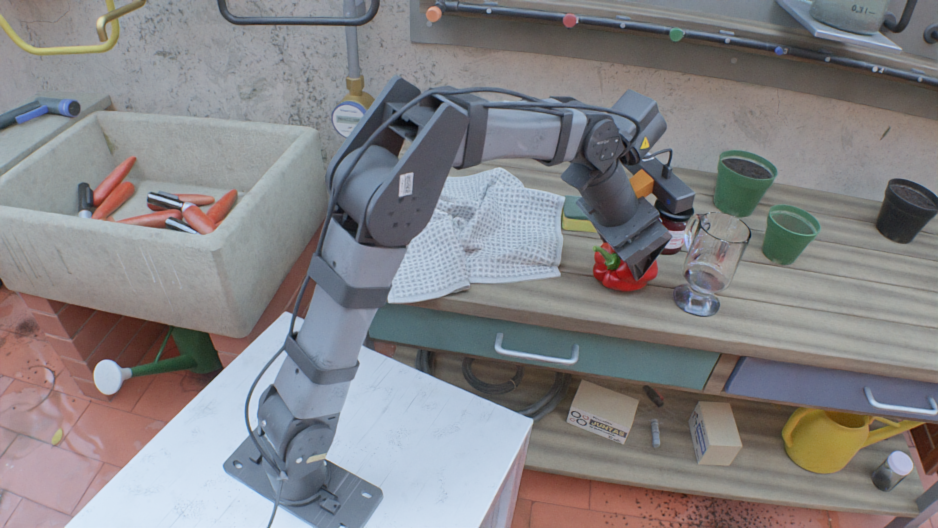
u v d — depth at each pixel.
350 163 0.452
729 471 1.092
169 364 1.274
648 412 1.204
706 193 1.064
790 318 0.800
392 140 0.487
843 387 0.813
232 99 1.245
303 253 1.215
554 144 0.537
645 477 1.081
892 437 1.152
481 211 0.896
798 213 0.901
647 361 0.852
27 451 1.194
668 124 1.100
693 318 0.794
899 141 1.016
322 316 0.503
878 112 0.989
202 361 1.381
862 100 0.972
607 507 1.185
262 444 0.654
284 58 1.158
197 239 0.859
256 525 0.585
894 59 0.843
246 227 0.933
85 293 0.998
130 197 1.264
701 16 0.911
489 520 0.858
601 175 0.638
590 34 1.006
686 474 1.087
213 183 1.287
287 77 1.186
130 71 1.238
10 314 1.536
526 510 1.176
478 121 0.453
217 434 0.671
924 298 0.849
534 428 1.165
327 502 0.594
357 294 0.471
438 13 0.880
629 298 0.822
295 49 1.140
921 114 0.958
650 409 1.211
